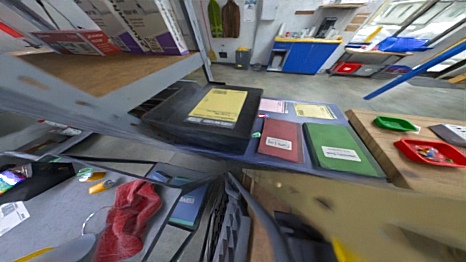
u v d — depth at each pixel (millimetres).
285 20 2172
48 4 1052
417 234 150
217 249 344
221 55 3130
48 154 400
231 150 313
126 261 240
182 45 296
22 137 1099
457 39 1947
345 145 350
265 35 2475
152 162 900
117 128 197
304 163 327
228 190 365
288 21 2176
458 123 445
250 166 1100
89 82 181
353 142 358
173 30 257
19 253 248
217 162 1132
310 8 1956
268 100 571
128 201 314
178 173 888
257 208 180
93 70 223
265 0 1906
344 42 2307
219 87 356
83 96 133
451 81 2457
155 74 217
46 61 270
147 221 287
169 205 311
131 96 186
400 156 342
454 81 2417
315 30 2221
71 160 382
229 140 195
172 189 339
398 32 2057
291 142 363
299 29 2257
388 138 392
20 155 374
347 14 1929
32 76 101
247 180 618
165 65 244
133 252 243
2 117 987
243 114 257
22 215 296
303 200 74
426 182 288
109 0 218
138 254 247
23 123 1086
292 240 177
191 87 300
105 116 158
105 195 329
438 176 299
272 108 522
